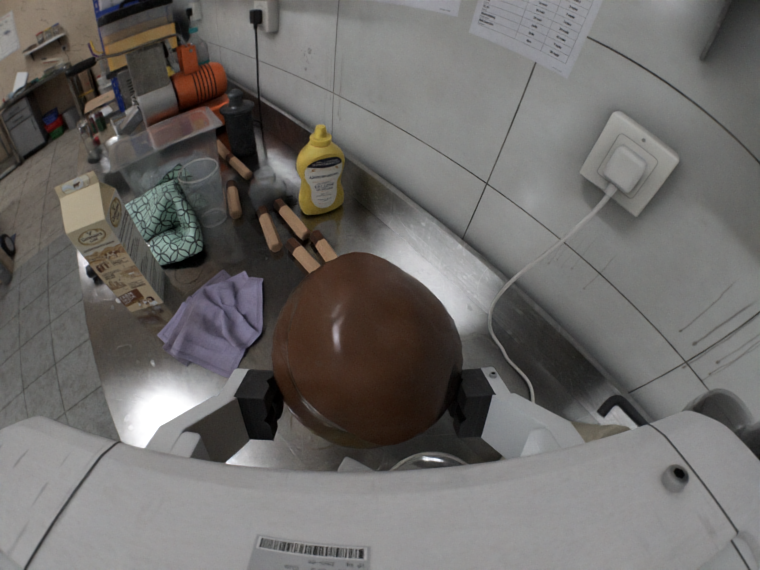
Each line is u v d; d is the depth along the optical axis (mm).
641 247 299
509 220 441
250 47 705
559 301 442
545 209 384
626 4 161
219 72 692
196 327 418
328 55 516
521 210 416
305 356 70
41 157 1969
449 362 77
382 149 567
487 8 271
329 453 381
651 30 161
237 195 618
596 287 378
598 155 265
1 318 995
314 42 520
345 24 438
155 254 498
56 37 1443
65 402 913
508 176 402
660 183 226
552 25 234
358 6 394
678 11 125
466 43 324
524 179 385
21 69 1351
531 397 458
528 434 75
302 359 71
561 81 271
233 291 481
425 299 77
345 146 647
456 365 87
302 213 630
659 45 165
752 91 111
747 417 224
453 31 324
